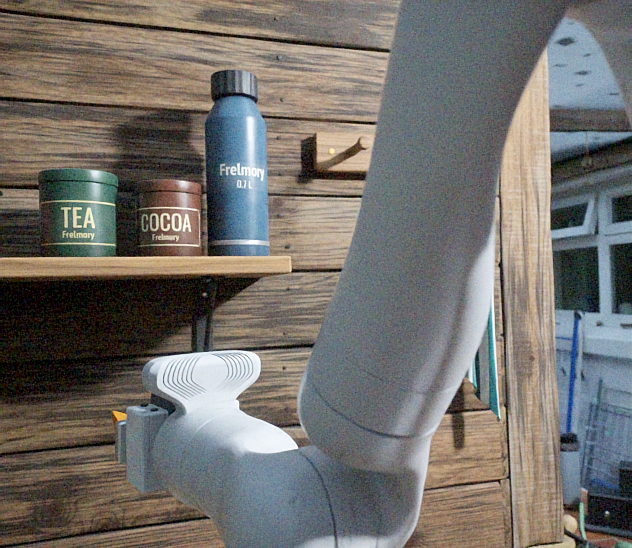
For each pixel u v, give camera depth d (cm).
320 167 92.3
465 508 99.6
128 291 85.9
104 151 85.7
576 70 212.9
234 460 33.7
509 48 18.1
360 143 87.9
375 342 24.8
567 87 232.1
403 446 27.2
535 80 105.9
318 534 29.7
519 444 102.7
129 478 49.2
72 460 83.3
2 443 80.9
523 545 102.3
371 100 97.2
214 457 37.9
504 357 103.1
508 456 102.6
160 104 87.9
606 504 197.7
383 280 23.8
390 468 28.1
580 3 19.5
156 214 73.5
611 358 363.9
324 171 93.0
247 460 32.5
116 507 84.7
